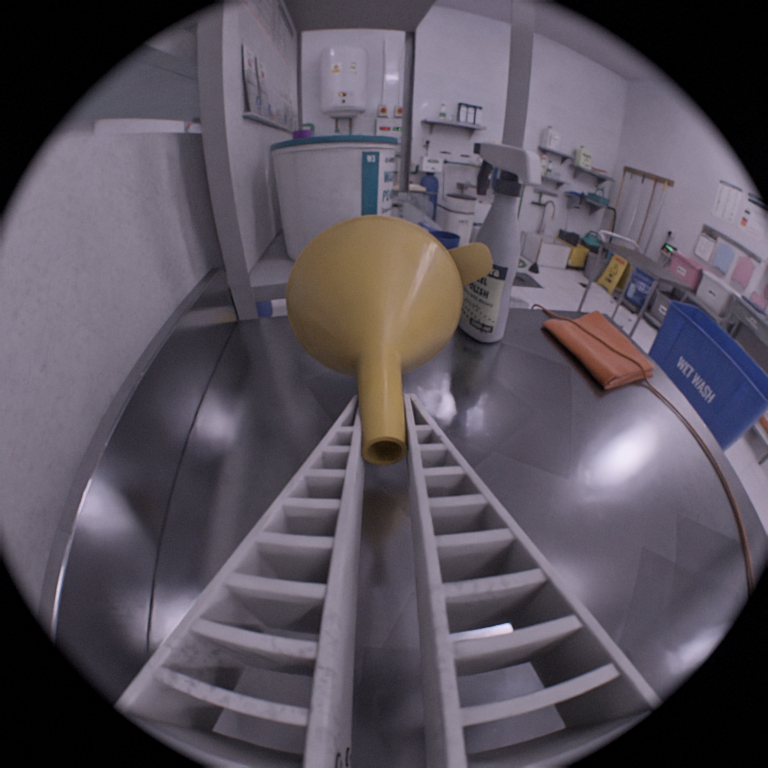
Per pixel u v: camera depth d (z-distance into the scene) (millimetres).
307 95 1902
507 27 1327
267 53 329
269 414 274
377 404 84
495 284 316
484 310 341
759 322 965
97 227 160
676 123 1247
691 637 92
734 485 186
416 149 2466
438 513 54
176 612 134
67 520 91
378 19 449
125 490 145
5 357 81
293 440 254
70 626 57
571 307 2354
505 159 231
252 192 432
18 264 81
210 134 245
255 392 295
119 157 157
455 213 2529
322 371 321
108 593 97
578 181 2696
